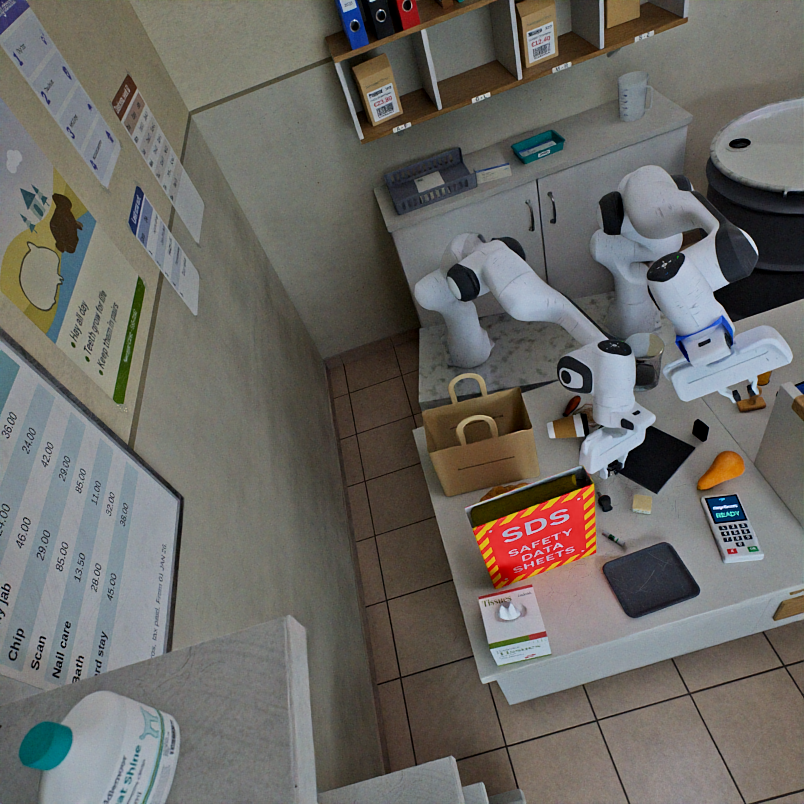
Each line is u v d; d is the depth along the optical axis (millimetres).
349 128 2316
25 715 522
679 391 1118
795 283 2065
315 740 1380
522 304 1334
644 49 2310
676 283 975
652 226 1199
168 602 957
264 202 2469
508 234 2423
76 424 879
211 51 2041
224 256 1981
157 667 516
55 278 968
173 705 489
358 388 3050
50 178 1058
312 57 2112
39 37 1199
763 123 2130
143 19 1939
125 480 955
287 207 2504
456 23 2120
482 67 2219
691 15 2252
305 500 1958
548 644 1185
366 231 2658
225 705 477
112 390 1023
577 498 1147
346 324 3023
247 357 1856
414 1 1821
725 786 1606
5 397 755
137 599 882
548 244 2498
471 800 1278
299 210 2524
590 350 1239
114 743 395
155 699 497
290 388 2263
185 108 2128
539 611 1185
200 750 459
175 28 1973
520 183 2255
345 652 1834
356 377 3109
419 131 2376
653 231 1210
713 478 1352
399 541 2391
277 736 450
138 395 1107
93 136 1291
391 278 2869
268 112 2217
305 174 2416
